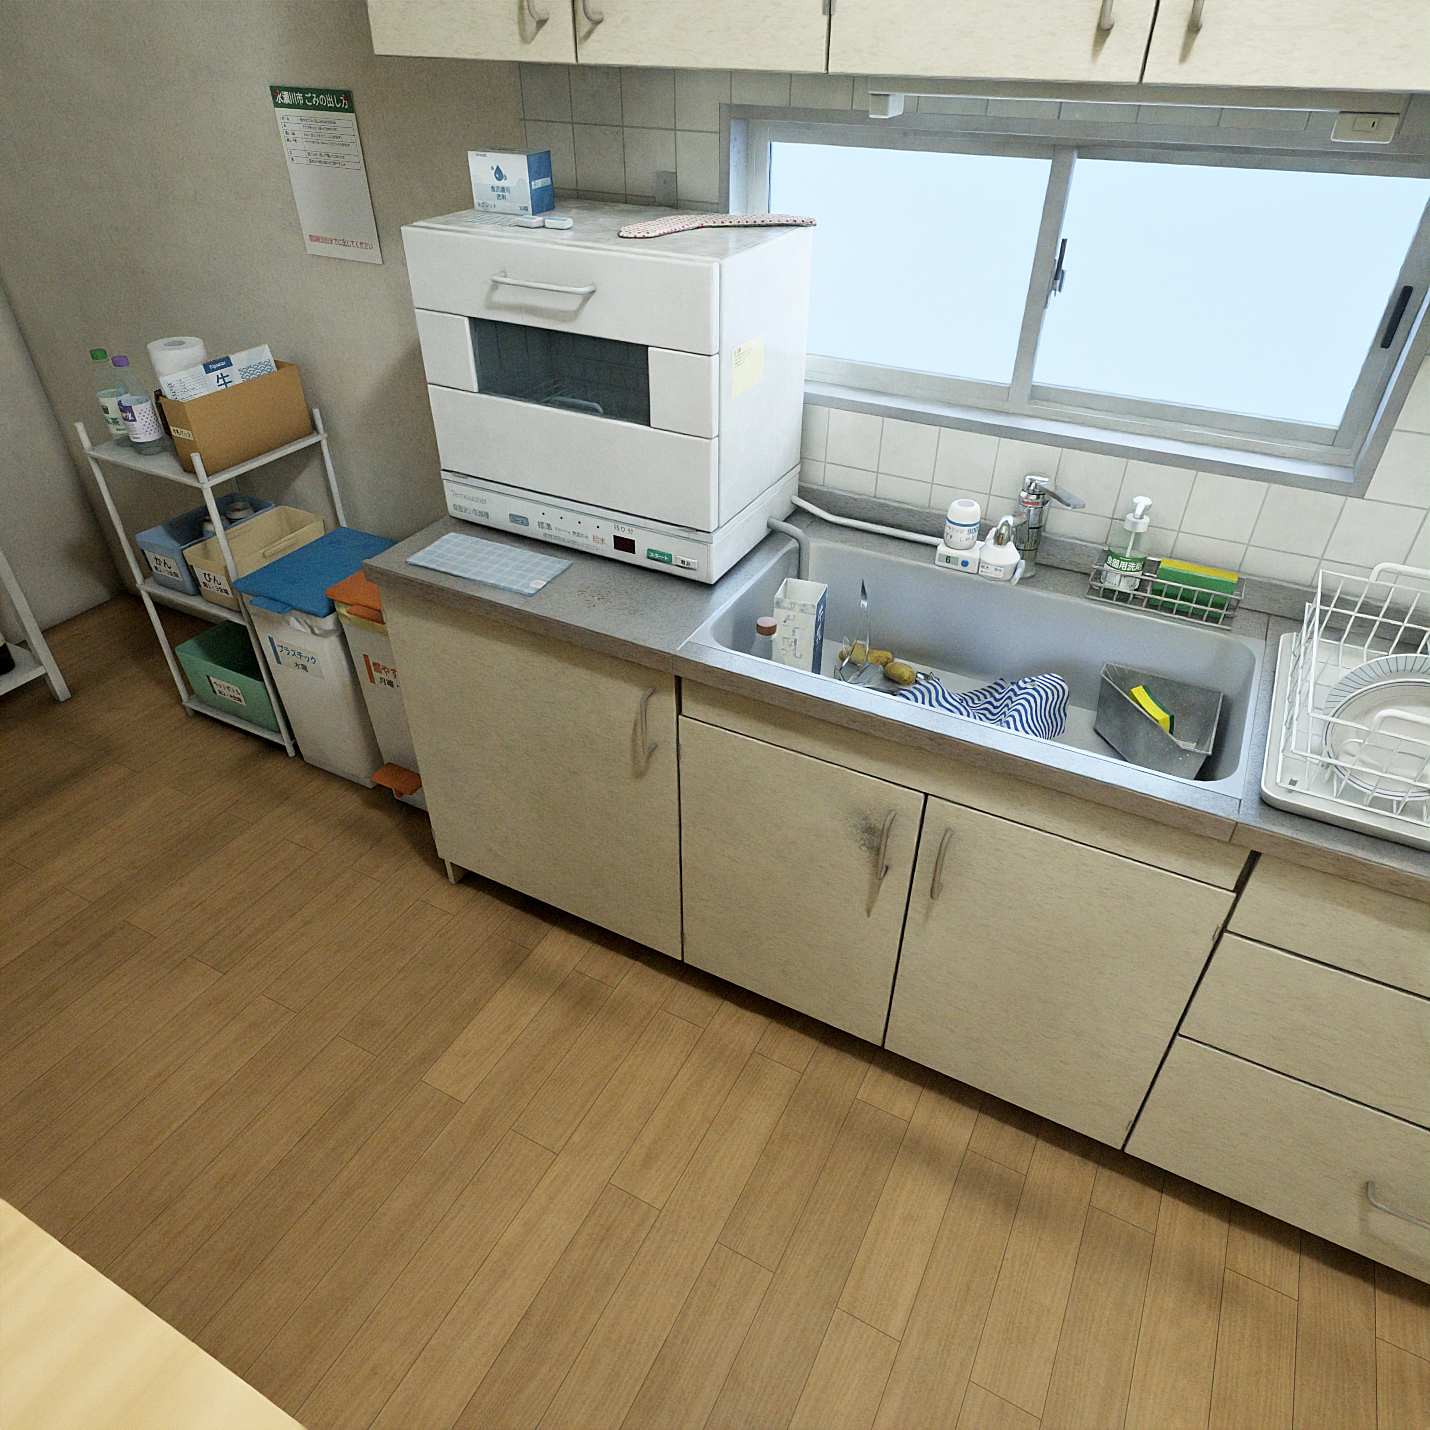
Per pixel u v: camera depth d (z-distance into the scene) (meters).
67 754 2.712
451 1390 1.484
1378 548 1.533
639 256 1.449
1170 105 1.259
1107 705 1.671
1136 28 1.070
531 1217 1.691
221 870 2.356
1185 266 1.556
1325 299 1.495
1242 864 1.287
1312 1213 1.553
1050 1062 1.653
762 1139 1.807
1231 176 1.470
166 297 2.548
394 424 2.401
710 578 1.699
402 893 2.297
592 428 1.649
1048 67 1.124
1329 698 1.256
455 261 1.603
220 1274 1.617
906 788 1.489
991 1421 1.454
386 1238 1.663
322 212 2.160
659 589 1.714
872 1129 1.823
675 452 1.596
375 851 2.409
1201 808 1.250
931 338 1.764
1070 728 1.731
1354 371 1.525
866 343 1.824
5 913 2.246
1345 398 1.549
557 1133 1.815
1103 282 1.621
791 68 1.250
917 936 1.645
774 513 1.860
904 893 1.606
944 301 1.721
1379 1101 1.382
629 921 2.024
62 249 2.641
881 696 1.472
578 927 2.214
